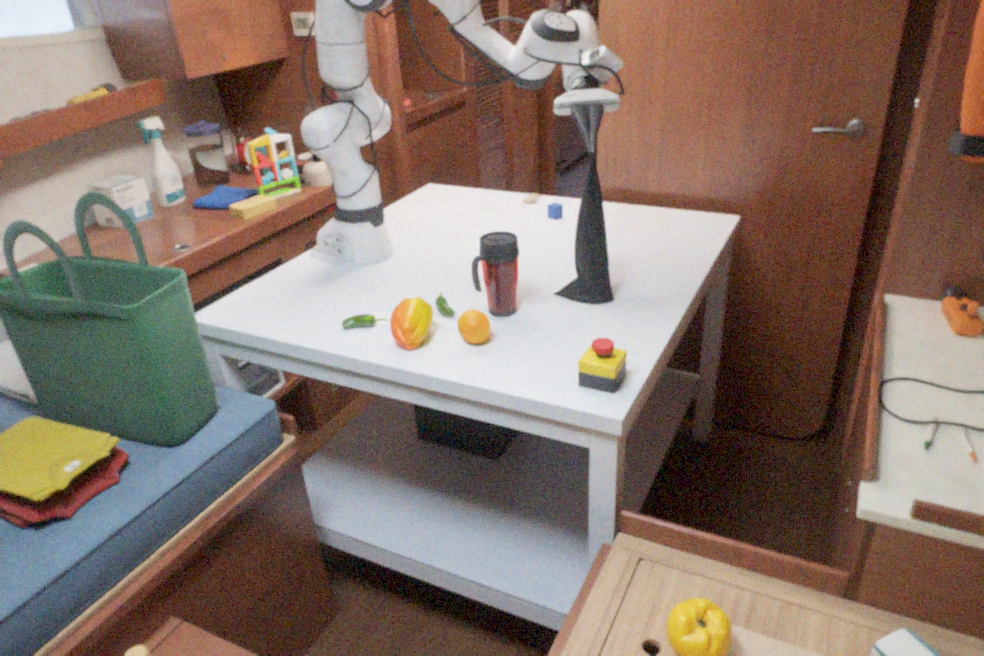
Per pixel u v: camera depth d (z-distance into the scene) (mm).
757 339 2226
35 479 1199
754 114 1939
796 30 1808
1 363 1645
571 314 1540
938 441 1144
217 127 2407
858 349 2179
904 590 1054
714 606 1022
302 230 2273
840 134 1869
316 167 2377
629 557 1203
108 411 1357
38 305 1258
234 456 1404
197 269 1914
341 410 2630
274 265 2241
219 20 2306
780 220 2034
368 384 1458
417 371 1368
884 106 1797
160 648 1260
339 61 1616
